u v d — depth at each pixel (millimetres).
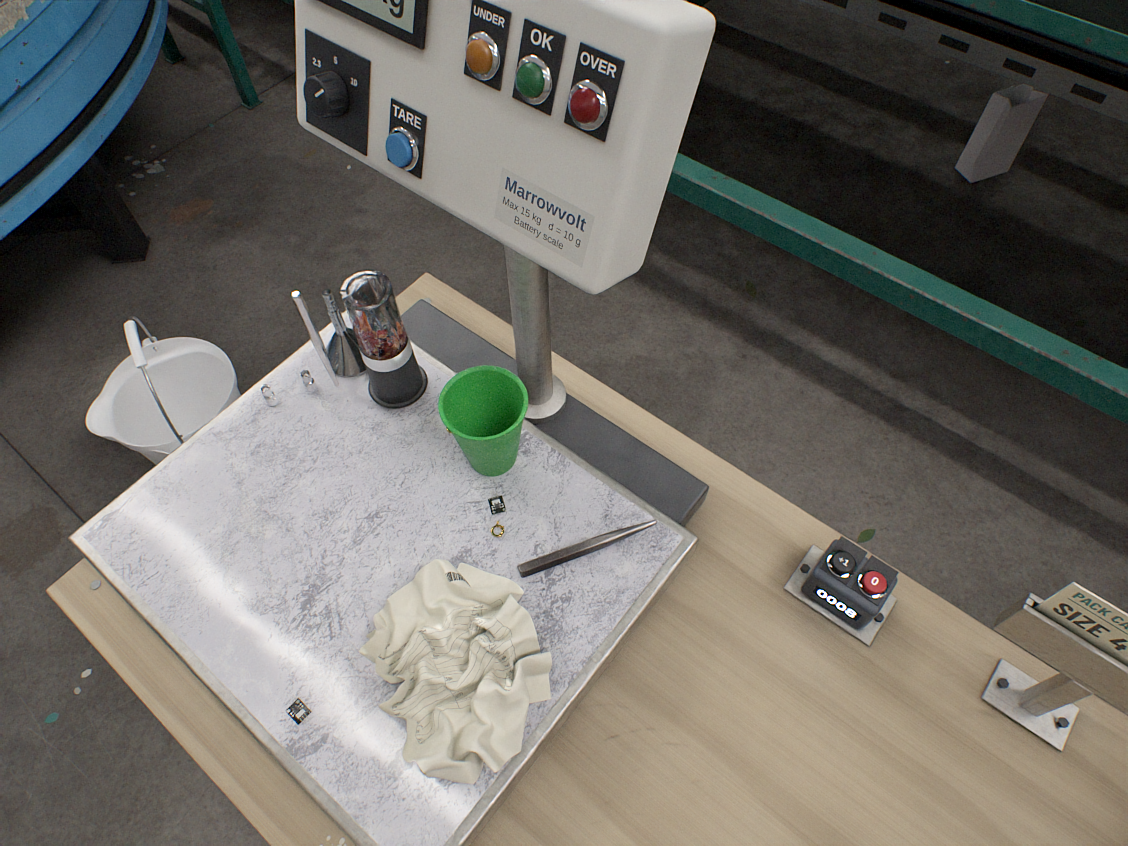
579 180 453
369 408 834
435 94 491
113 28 1481
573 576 724
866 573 741
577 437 854
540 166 466
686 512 801
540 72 429
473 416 772
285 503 773
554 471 787
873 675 752
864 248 1428
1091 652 609
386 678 636
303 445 810
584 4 402
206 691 757
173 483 788
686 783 703
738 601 797
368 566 734
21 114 1304
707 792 699
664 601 798
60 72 1364
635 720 735
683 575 813
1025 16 969
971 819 681
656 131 430
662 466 831
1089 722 723
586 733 729
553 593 716
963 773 702
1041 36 1112
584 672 677
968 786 696
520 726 637
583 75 419
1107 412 1281
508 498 771
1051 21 954
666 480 822
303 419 828
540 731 651
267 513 767
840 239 1442
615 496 770
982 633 772
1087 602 585
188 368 1653
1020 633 653
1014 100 2112
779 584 806
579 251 476
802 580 803
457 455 799
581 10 404
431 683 650
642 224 483
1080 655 620
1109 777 697
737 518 848
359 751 643
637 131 419
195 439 819
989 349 1352
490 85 460
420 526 756
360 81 525
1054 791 692
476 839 682
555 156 456
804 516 848
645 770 710
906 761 709
